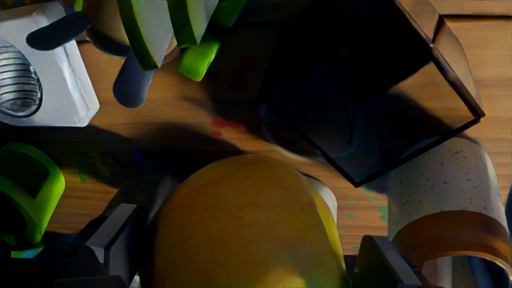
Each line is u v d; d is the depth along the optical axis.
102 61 0.317
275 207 0.117
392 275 0.109
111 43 0.199
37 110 0.339
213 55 0.266
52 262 0.089
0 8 0.303
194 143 0.351
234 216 0.116
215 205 0.119
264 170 0.125
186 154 0.361
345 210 0.364
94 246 0.103
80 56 0.314
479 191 0.251
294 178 0.127
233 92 0.311
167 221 0.127
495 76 0.256
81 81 0.317
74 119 0.328
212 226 0.117
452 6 0.236
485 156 0.284
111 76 0.325
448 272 0.266
